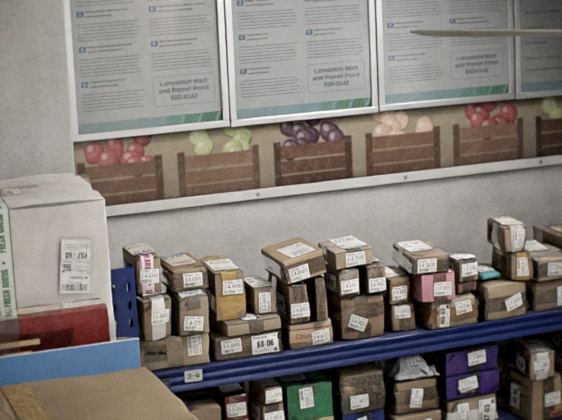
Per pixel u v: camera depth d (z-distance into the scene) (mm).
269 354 3963
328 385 4042
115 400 2168
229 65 4188
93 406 2145
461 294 4151
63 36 3737
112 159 4152
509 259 4166
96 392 2208
